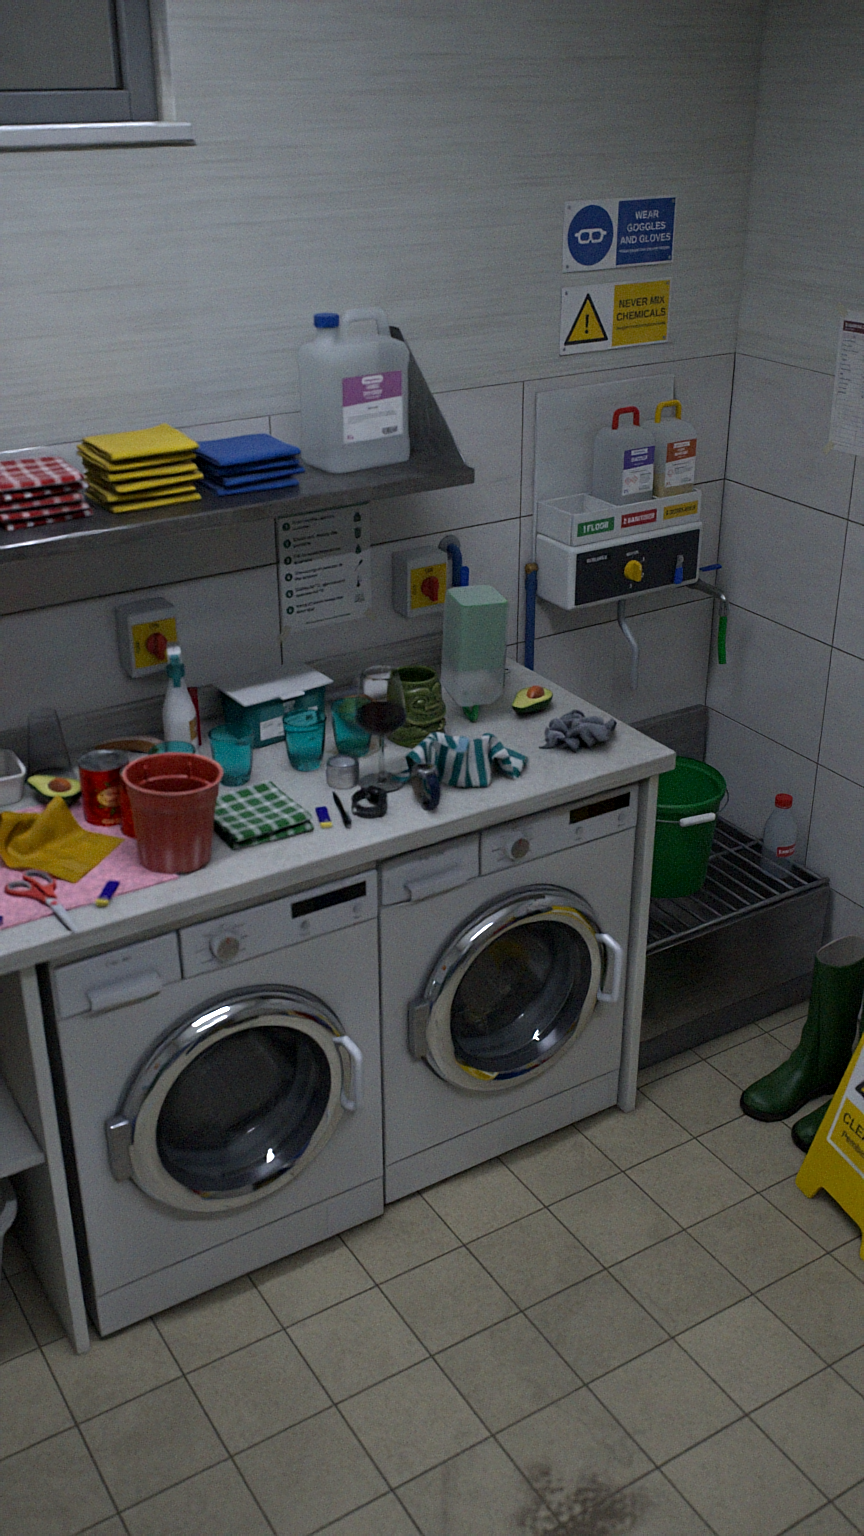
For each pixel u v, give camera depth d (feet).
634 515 10.672
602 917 9.950
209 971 8.271
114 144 8.230
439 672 10.605
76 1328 8.727
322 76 8.716
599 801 9.495
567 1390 8.585
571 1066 10.363
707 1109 10.839
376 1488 8.005
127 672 9.497
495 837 9.123
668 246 10.506
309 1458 8.174
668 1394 8.558
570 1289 9.278
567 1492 7.981
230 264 8.846
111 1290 8.781
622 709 12.008
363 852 8.342
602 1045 10.459
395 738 9.503
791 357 10.751
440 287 9.663
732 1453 8.201
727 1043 11.552
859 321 10.133
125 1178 8.371
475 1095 9.938
